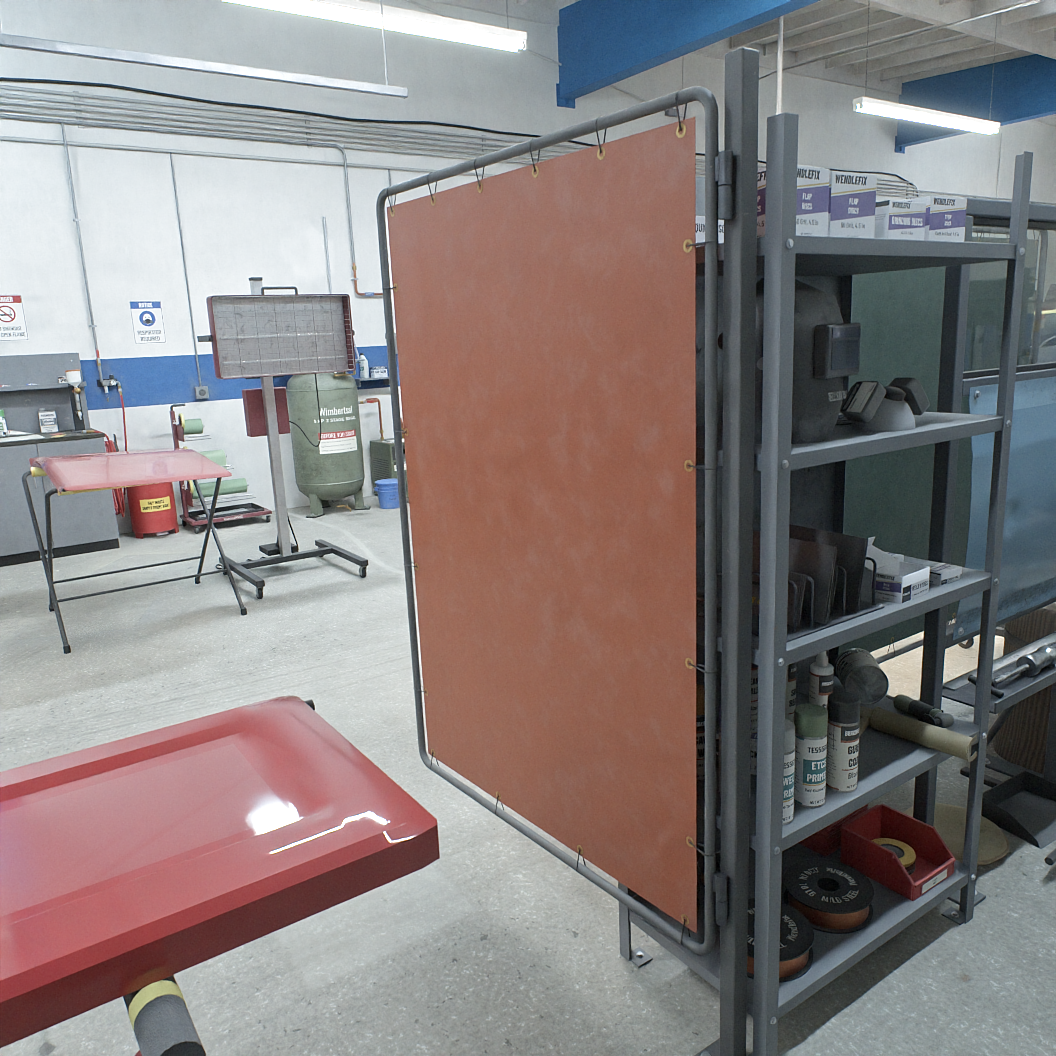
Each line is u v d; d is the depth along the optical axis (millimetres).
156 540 6917
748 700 1587
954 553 3362
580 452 1772
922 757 1924
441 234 2035
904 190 12607
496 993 1988
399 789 1180
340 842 1043
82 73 6572
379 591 5228
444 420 2164
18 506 6222
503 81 8616
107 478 4184
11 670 4182
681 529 1584
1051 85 10600
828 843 2195
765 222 1402
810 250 1431
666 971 2032
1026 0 8622
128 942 893
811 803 1740
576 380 1744
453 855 2526
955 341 2006
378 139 7976
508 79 8644
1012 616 2375
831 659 2392
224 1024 1933
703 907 2038
